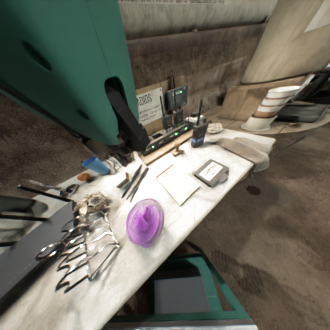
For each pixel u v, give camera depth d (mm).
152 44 695
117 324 194
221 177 238
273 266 495
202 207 210
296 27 280
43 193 253
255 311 419
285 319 392
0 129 522
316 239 526
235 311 186
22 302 166
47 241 207
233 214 706
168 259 531
